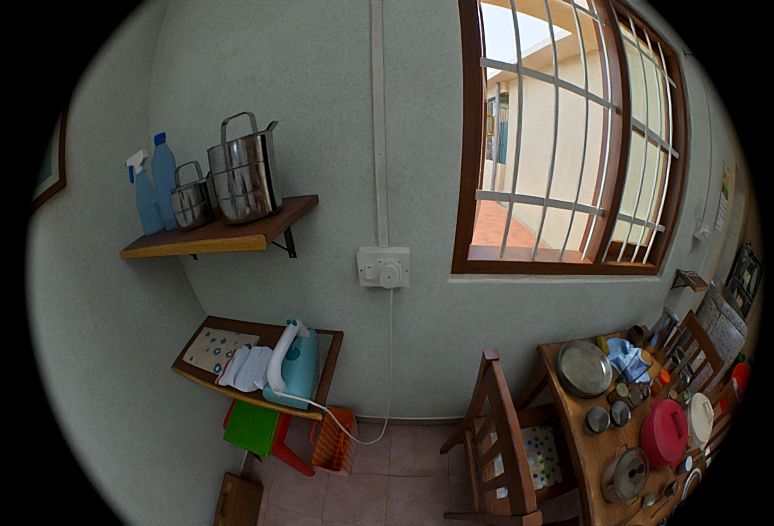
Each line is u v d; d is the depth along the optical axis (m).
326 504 0.694
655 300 0.595
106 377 0.207
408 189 0.471
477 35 0.288
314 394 0.505
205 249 0.295
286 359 0.508
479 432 0.551
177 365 0.509
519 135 0.424
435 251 0.547
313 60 0.317
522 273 0.601
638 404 0.333
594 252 0.557
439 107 0.373
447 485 0.794
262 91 0.347
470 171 0.467
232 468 0.647
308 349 0.562
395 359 0.779
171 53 0.201
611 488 0.173
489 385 0.455
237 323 0.718
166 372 0.478
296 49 0.297
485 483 0.425
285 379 0.458
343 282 0.609
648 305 0.612
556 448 0.554
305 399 0.445
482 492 0.424
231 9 0.181
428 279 0.591
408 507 0.703
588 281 0.569
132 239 0.373
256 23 0.235
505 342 0.715
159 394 0.415
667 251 0.486
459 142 0.409
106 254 0.268
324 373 0.571
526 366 0.798
